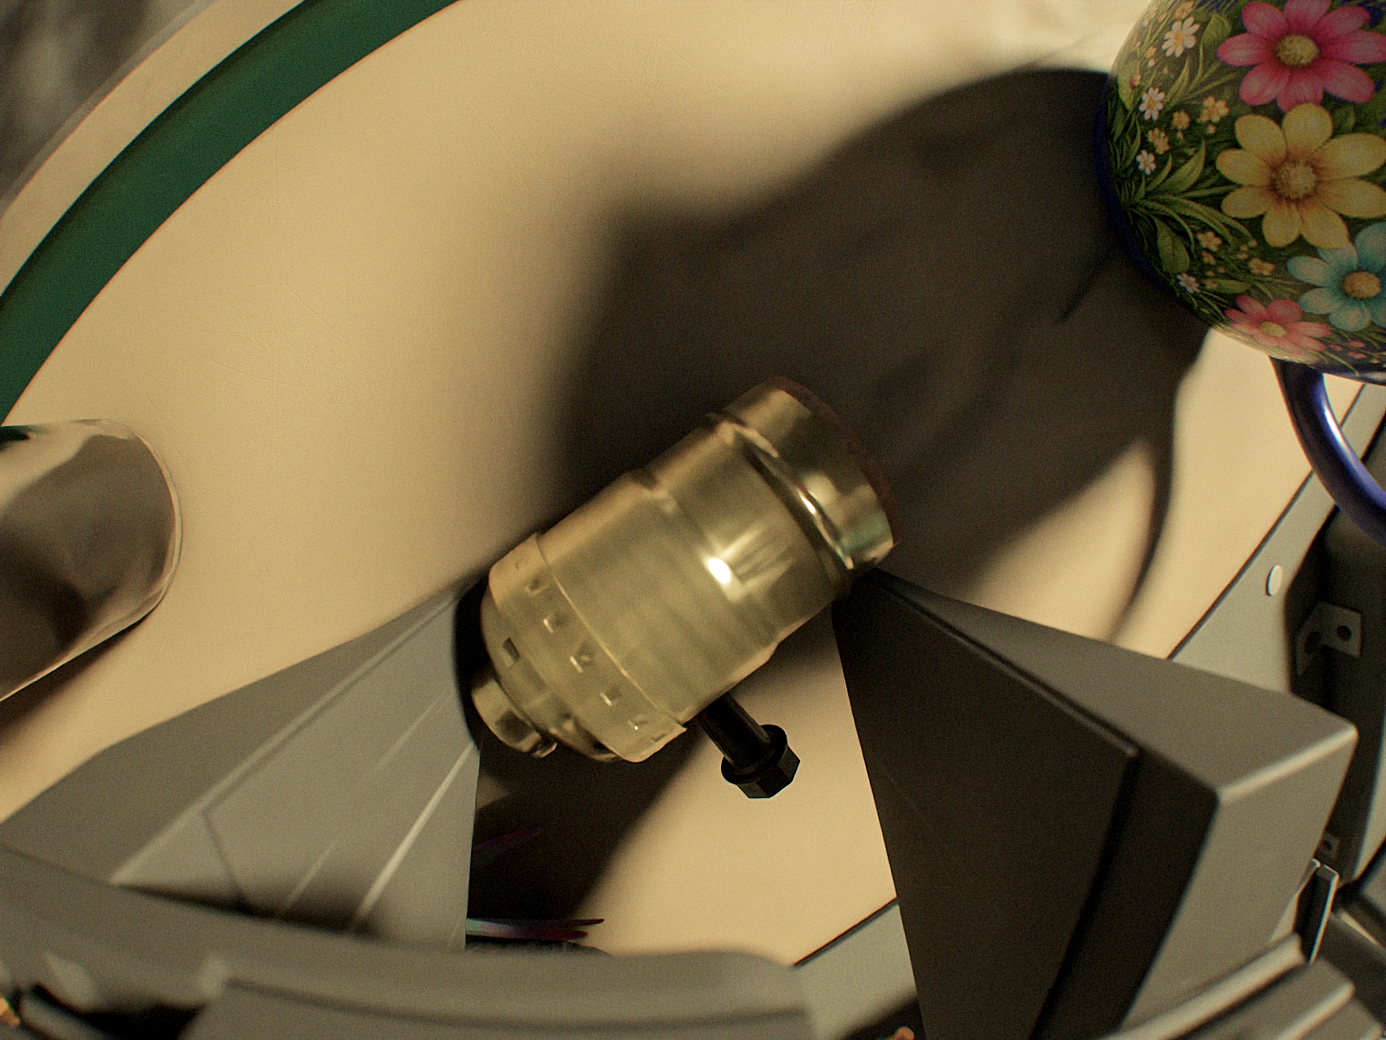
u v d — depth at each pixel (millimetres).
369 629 102
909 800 74
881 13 96
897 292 108
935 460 115
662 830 120
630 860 120
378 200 89
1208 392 127
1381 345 58
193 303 85
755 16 93
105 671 92
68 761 92
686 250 100
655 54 92
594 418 103
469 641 91
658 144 95
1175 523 132
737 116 96
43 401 80
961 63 101
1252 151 59
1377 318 55
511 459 101
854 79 98
